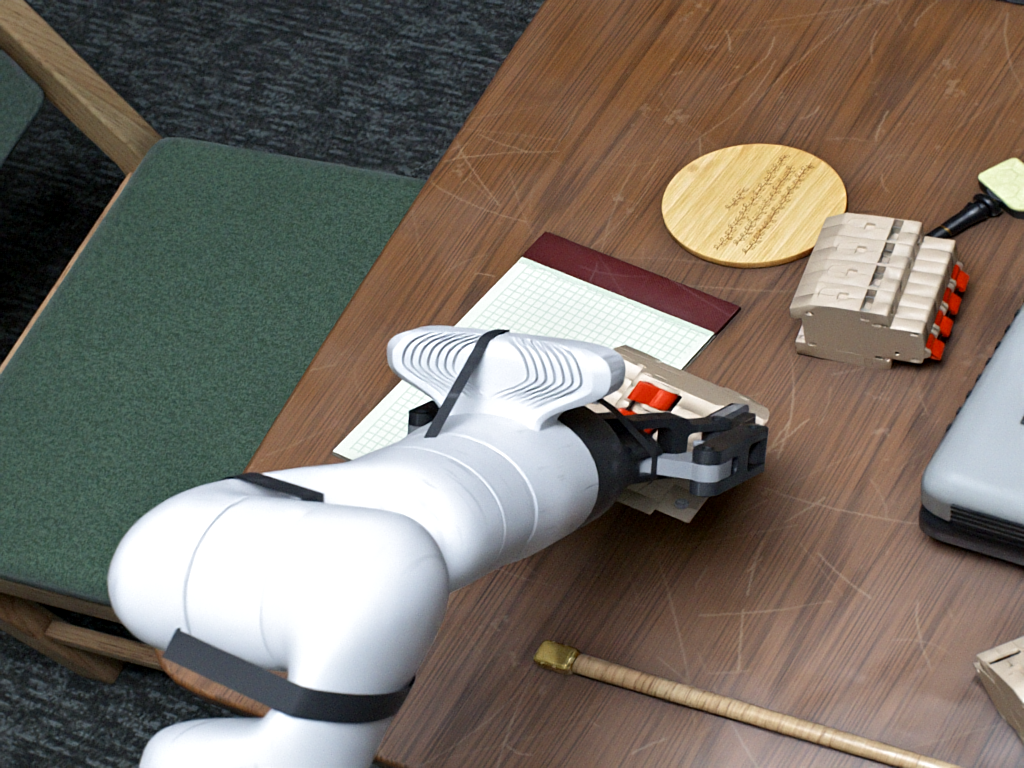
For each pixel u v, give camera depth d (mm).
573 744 1033
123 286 1540
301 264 1523
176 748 655
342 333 1187
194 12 2311
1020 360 990
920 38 1227
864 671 1027
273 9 2293
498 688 1056
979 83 1203
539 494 769
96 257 1559
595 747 1030
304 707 633
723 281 1162
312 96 2217
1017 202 1137
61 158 2231
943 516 991
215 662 646
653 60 1253
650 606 1065
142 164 1604
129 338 1514
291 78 2235
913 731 1007
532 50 1274
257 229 1547
